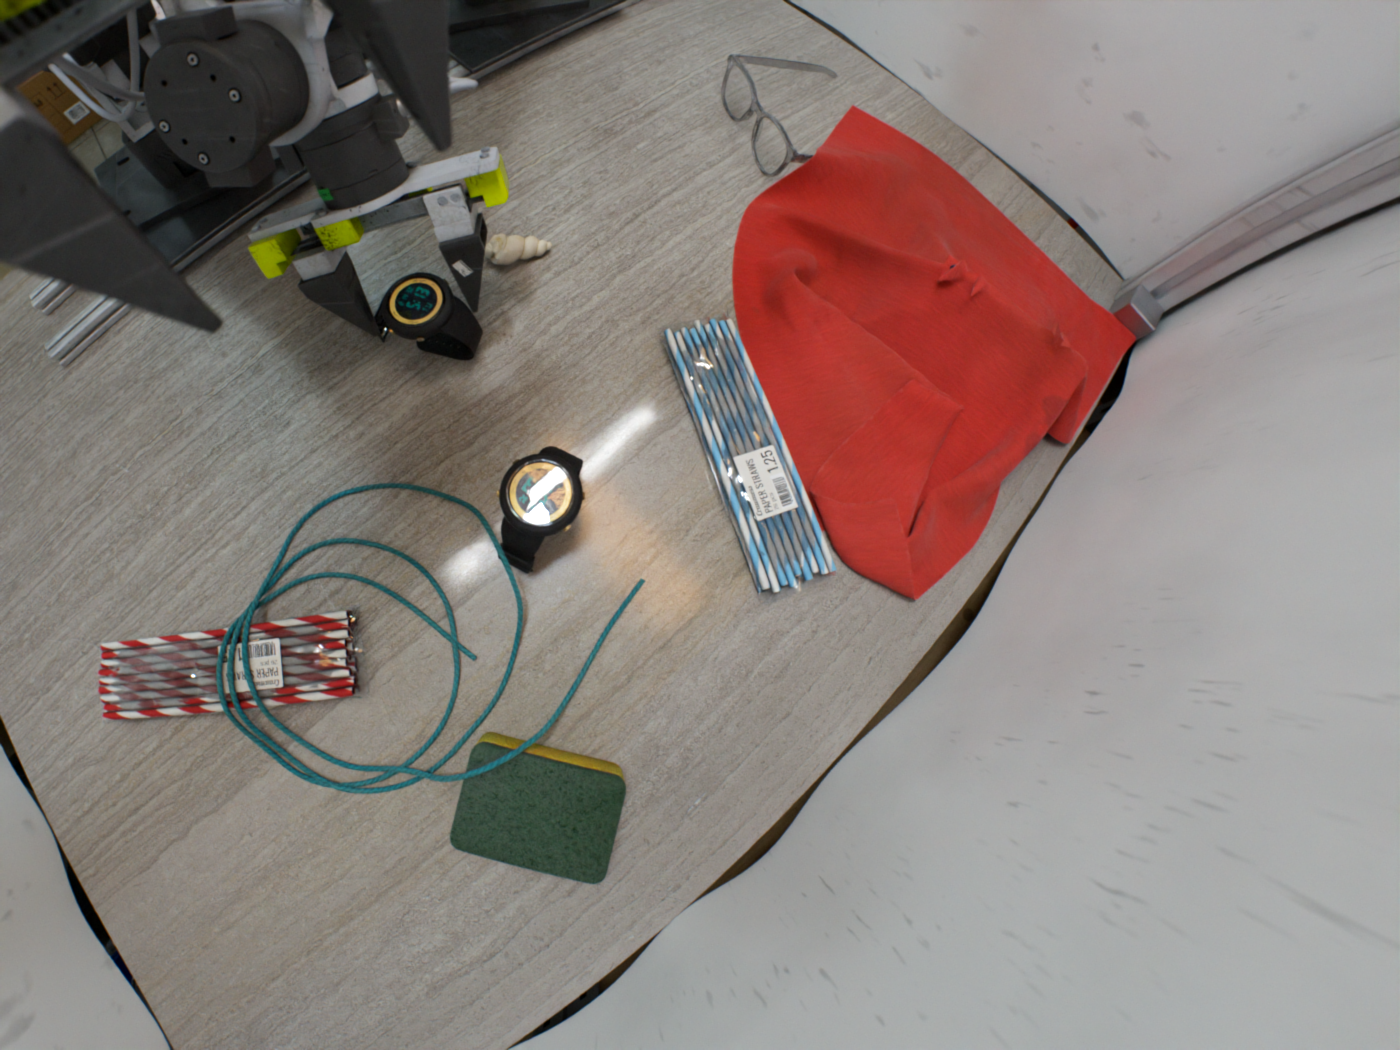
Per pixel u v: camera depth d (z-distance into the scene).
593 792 0.282
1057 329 0.316
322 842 0.294
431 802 0.305
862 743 0.315
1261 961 0.093
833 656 0.335
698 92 0.481
